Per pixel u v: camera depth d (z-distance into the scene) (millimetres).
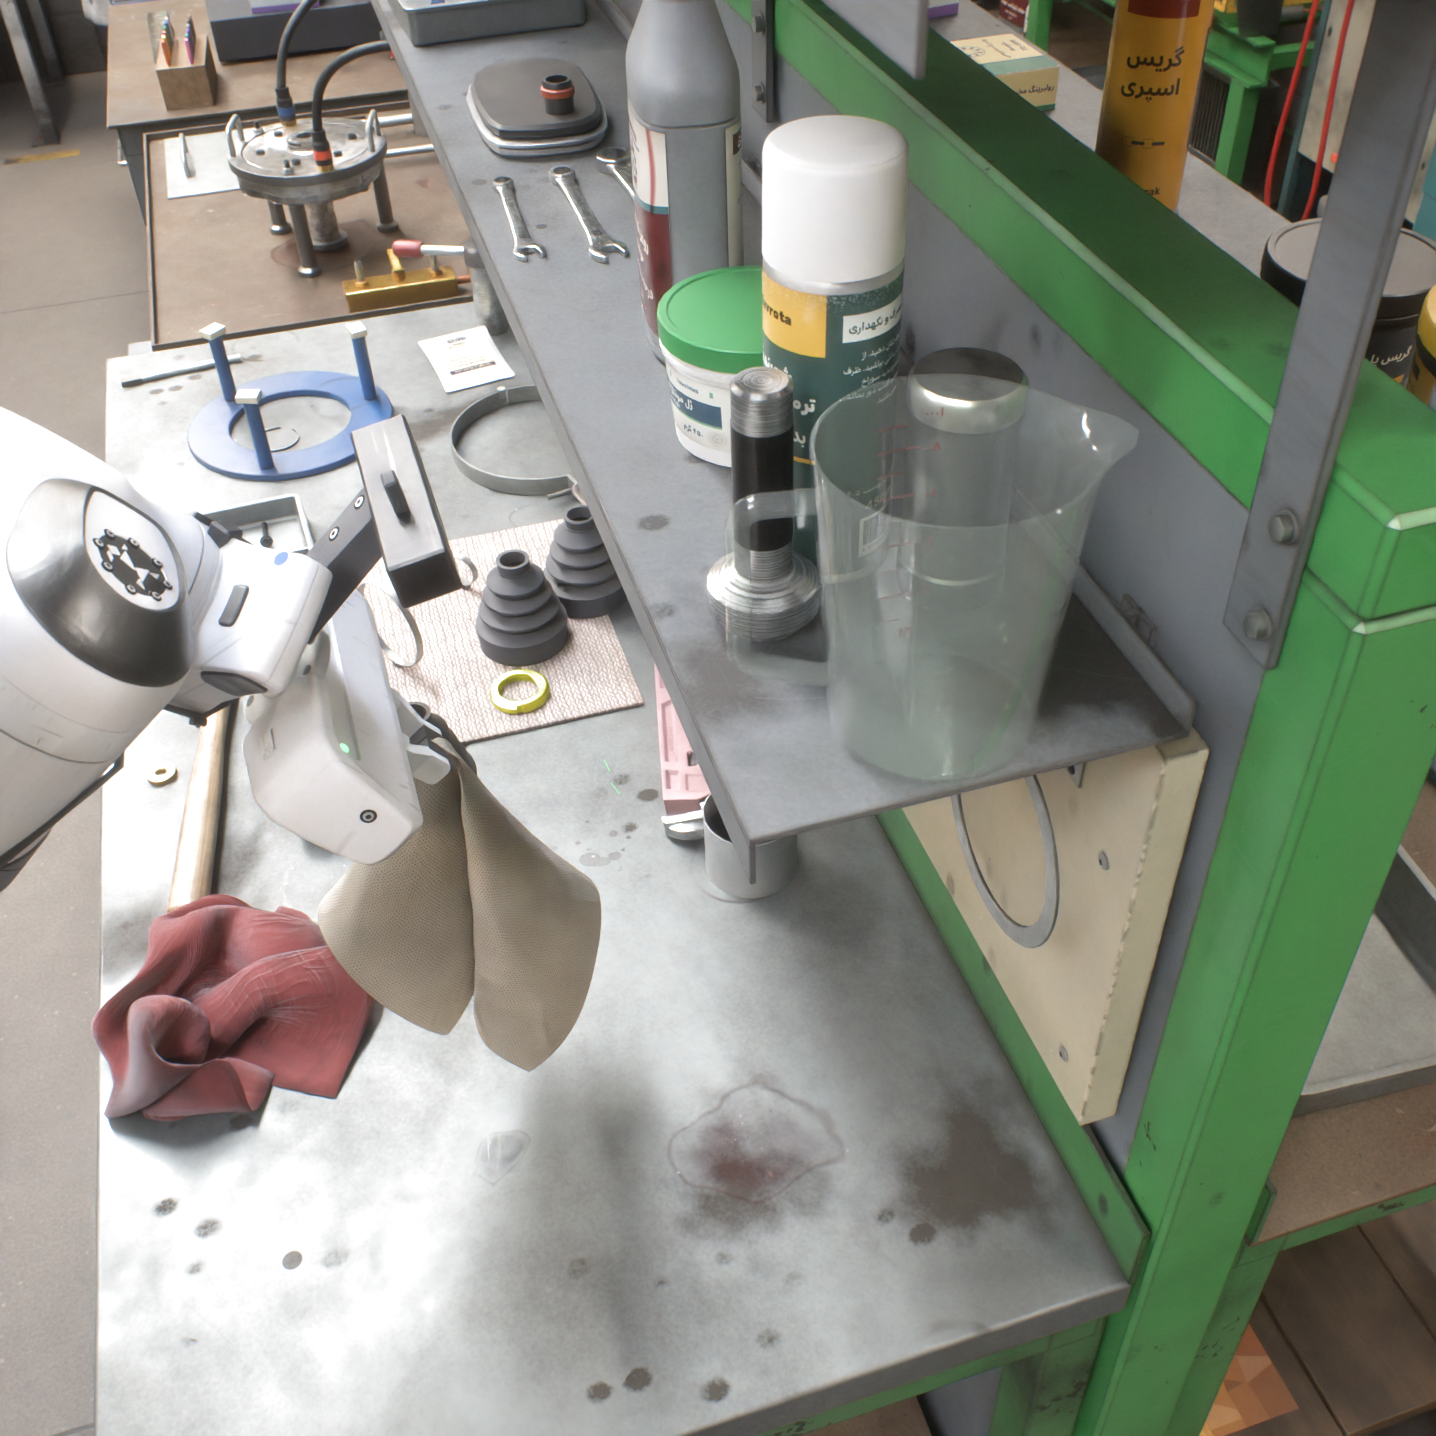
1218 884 741
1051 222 766
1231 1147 850
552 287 1008
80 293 3990
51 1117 2067
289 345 1885
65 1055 2144
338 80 2619
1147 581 753
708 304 820
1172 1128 851
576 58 1356
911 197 935
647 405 888
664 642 719
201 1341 917
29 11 5095
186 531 700
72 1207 1963
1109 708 677
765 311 679
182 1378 900
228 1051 1075
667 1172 998
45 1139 2041
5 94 5161
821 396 683
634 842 1227
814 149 628
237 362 1853
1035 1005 932
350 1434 873
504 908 900
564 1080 1054
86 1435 1742
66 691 582
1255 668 675
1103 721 671
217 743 1295
